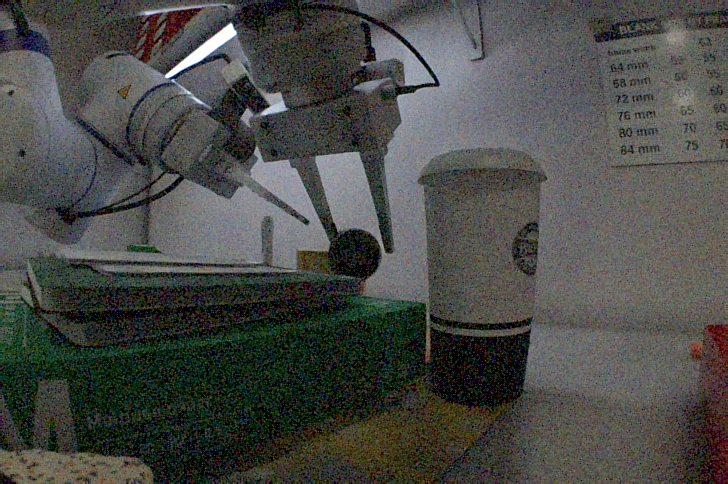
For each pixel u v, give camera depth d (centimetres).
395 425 20.5
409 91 27.4
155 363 14.4
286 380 19.5
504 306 22.7
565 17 48.1
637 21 40.9
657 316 39.2
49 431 10.6
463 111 59.4
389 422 20.9
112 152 39.7
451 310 24.0
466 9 58.6
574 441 17.5
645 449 14.9
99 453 12.0
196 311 18.5
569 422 19.9
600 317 44.2
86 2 10.1
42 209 35.5
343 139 28.1
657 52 39.4
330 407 21.9
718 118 34.4
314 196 35.7
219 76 95.6
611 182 44.3
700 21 34.7
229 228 102.8
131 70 40.2
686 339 33.4
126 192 137.1
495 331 22.7
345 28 25.2
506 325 22.7
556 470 15.0
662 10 38.4
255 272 24.8
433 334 25.7
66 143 29.2
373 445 18.2
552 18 49.5
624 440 16.4
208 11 65.6
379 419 21.3
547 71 50.3
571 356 33.4
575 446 16.9
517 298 22.9
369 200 71.1
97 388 12.4
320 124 28.2
